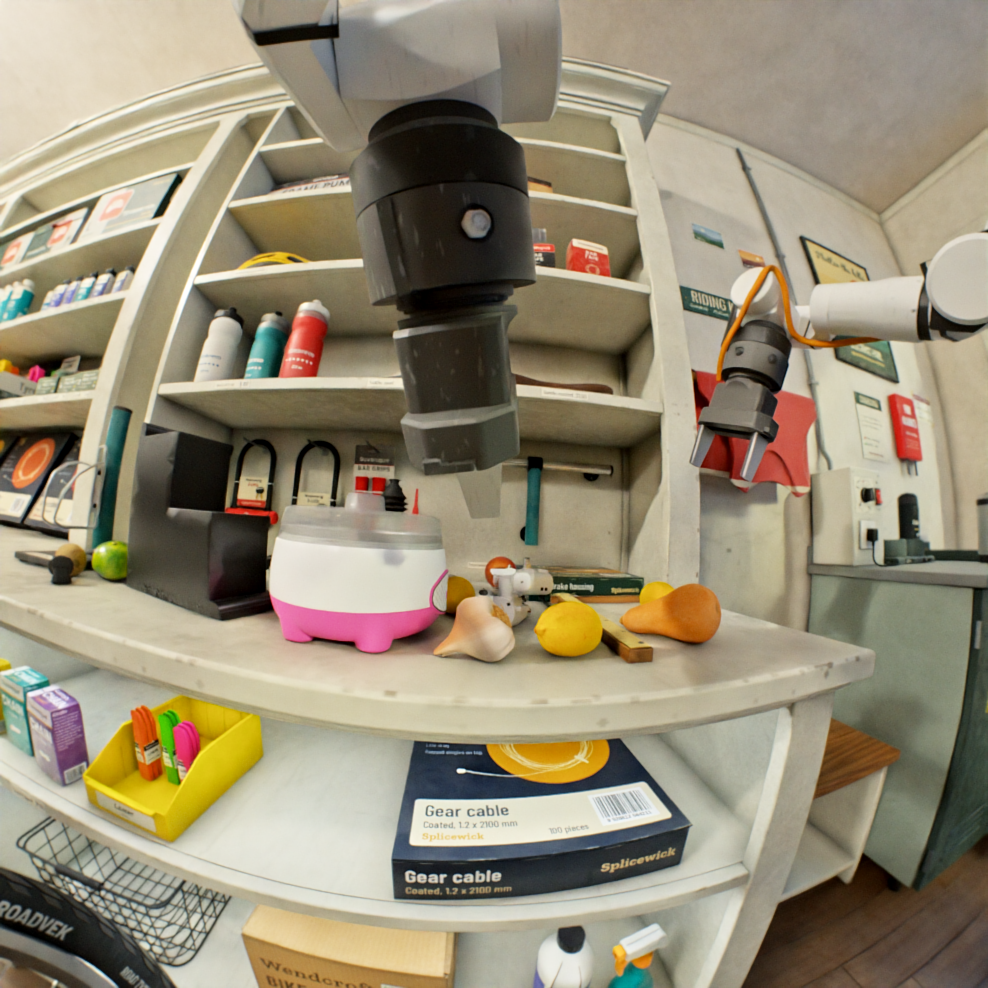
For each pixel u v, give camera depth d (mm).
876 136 789
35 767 205
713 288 960
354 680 216
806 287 1016
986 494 561
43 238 546
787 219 1066
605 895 237
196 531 298
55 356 696
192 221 621
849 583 717
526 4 71
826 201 1136
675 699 215
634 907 221
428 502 801
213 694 190
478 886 237
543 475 828
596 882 250
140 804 214
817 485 863
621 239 723
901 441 943
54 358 705
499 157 106
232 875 203
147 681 199
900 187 953
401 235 114
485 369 142
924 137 677
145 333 580
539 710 208
